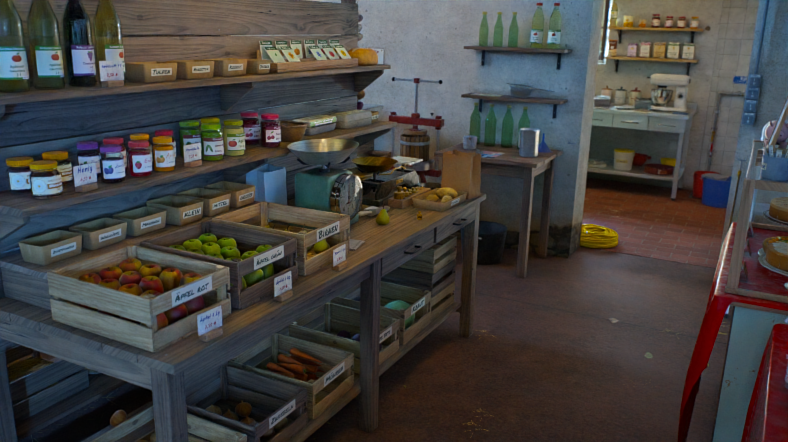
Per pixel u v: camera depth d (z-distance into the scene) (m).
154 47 2.557
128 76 2.385
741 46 6.975
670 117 6.796
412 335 3.347
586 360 3.607
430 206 3.297
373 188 3.409
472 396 3.230
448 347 3.714
